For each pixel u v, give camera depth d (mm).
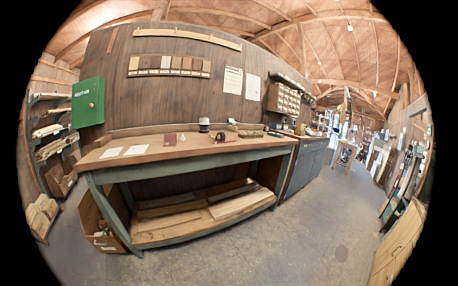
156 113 843
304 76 1653
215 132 983
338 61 1648
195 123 985
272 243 880
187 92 910
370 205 978
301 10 830
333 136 5213
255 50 1041
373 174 1817
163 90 805
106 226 564
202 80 931
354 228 746
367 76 1265
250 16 1424
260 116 1398
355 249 483
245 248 848
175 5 791
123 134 693
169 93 839
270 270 620
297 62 2924
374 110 2264
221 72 981
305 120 2036
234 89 1110
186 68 805
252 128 1298
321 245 731
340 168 2603
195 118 1029
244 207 1019
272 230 1030
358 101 2950
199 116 1041
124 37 412
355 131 3769
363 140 3321
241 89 1149
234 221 951
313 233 902
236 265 689
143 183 958
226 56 935
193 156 573
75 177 955
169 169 530
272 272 599
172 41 653
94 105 452
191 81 889
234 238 952
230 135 902
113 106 624
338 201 1317
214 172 1332
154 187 1029
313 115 5630
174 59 725
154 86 754
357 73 1526
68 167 858
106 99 567
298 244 819
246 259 741
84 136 526
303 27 1348
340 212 1089
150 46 584
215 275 596
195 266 651
